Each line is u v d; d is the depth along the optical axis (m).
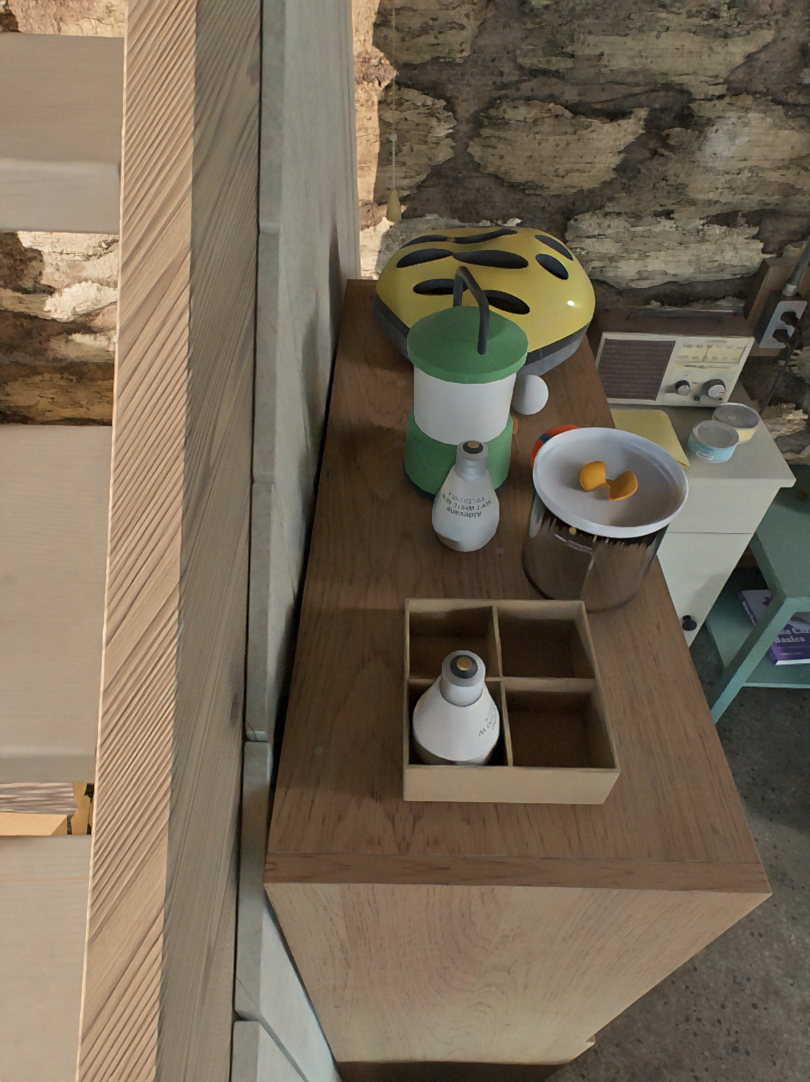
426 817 0.458
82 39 0.535
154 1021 0.329
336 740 0.494
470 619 0.536
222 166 0.407
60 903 0.476
